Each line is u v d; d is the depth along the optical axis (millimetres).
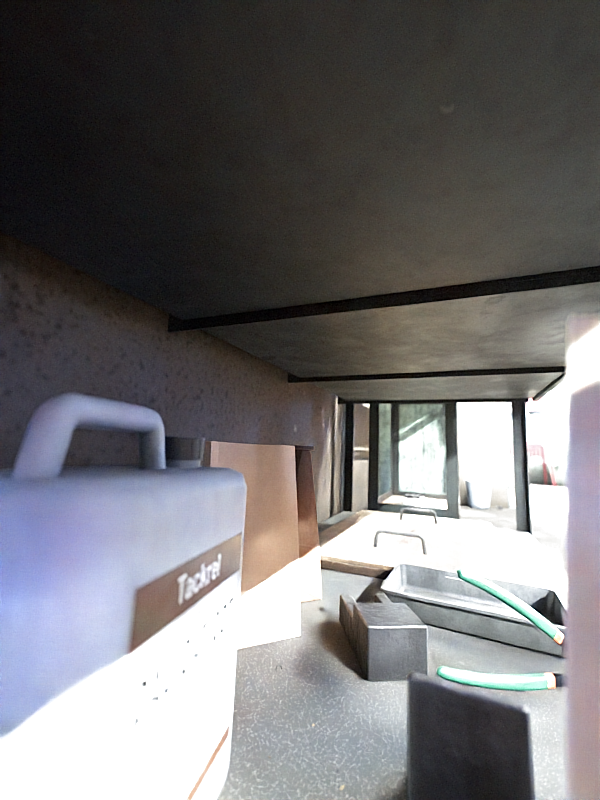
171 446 281
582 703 126
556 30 171
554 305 466
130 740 166
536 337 590
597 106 206
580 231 315
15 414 445
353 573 738
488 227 314
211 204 298
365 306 477
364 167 253
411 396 1239
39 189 291
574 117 212
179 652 203
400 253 359
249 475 507
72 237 356
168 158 253
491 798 220
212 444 483
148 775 179
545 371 786
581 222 304
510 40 175
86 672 148
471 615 506
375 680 398
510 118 214
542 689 387
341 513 1450
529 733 219
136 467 269
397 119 217
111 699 156
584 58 182
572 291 426
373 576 722
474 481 3289
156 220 323
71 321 509
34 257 468
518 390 1052
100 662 152
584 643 127
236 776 279
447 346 656
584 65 185
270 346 702
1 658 145
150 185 280
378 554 790
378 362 792
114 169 265
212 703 242
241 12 168
